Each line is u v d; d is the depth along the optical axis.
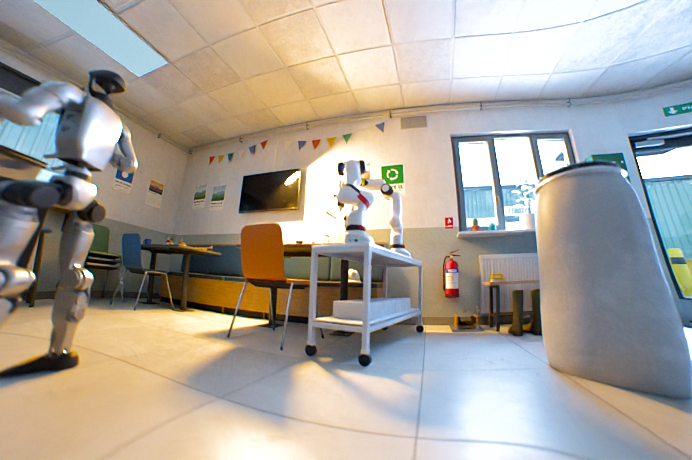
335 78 2.904
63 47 2.270
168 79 2.750
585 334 0.873
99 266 2.607
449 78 2.784
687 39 2.069
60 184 0.826
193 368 1.029
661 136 2.450
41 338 1.165
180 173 4.321
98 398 0.658
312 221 3.423
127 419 0.574
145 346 1.218
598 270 0.879
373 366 1.298
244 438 0.565
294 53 2.527
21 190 0.719
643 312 0.791
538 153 2.819
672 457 0.531
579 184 0.991
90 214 0.947
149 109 3.278
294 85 3.022
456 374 1.110
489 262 2.610
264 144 3.924
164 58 2.414
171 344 1.350
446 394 0.887
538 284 2.404
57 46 2.267
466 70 2.616
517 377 0.973
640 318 0.790
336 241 3.269
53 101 0.767
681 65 2.292
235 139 4.109
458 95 3.044
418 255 2.952
